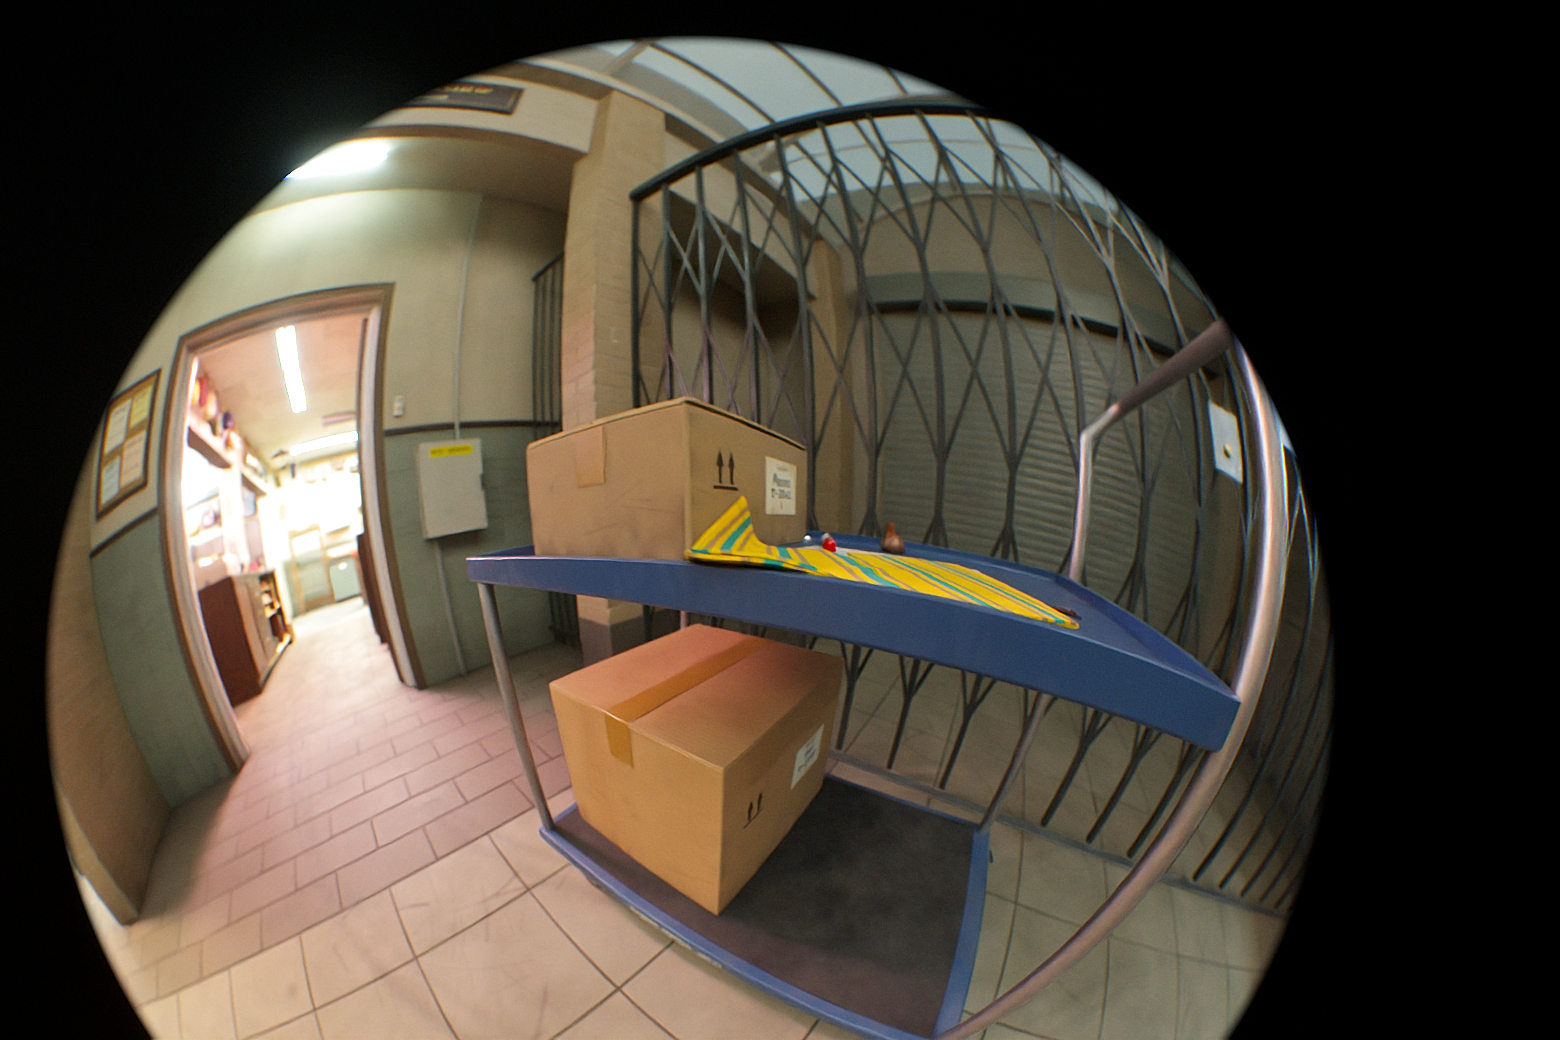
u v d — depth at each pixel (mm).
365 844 748
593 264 783
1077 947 146
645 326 1038
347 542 4994
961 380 1807
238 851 557
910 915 471
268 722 1288
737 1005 494
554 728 1315
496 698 1532
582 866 609
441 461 1283
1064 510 1689
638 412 307
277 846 642
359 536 1999
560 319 1203
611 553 396
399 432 1144
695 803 438
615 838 639
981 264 1101
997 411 1739
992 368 1591
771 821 566
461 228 737
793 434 2964
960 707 1346
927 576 283
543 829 683
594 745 552
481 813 915
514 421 1537
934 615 163
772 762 491
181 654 587
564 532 427
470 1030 404
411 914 598
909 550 545
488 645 1860
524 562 363
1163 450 249
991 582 289
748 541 413
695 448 307
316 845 698
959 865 537
